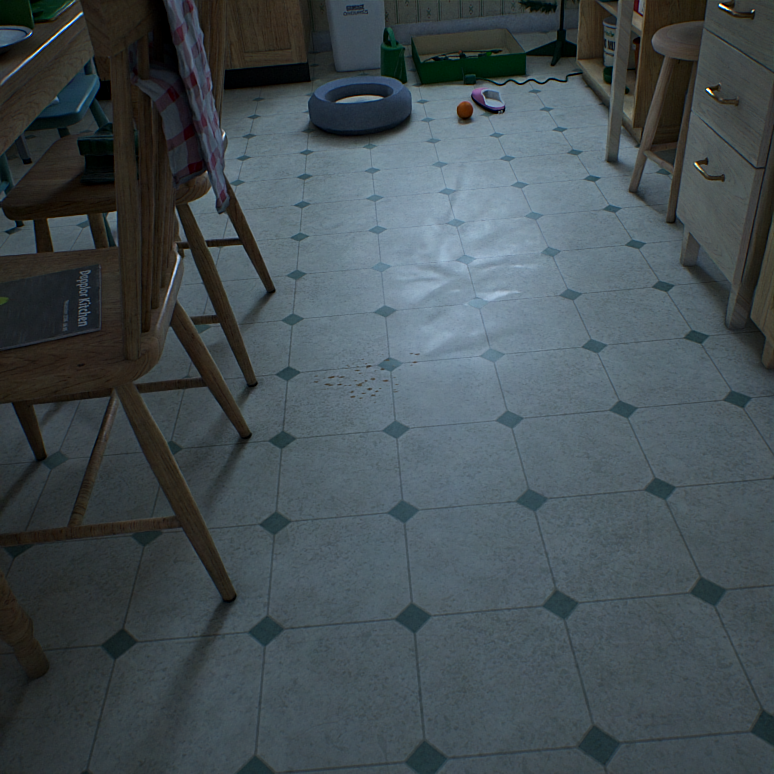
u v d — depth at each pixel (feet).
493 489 4.804
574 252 7.090
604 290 6.538
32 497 5.046
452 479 4.899
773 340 5.170
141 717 3.768
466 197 8.191
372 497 4.825
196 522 4.007
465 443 5.156
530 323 6.226
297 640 4.048
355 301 6.688
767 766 3.374
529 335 6.094
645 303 6.335
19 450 5.432
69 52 5.116
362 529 4.622
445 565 4.365
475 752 3.515
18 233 8.288
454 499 4.761
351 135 9.911
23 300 3.995
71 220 8.456
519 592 4.185
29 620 3.826
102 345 3.634
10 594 3.681
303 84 11.805
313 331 6.363
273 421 5.482
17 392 3.462
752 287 5.729
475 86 11.125
